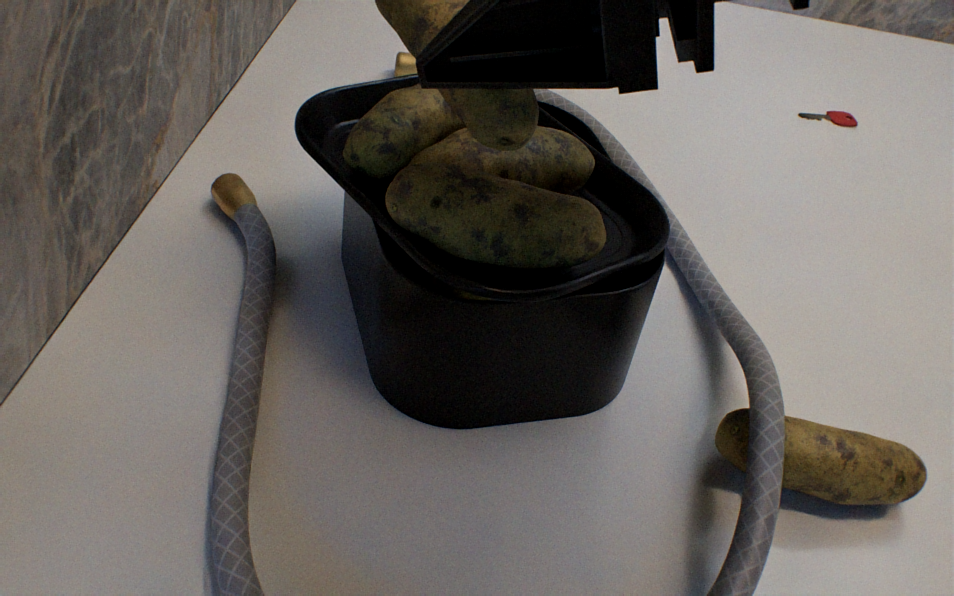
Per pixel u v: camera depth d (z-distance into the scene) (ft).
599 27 1.106
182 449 1.420
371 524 1.364
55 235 1.510
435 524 1.379
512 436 1.529
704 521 1.451
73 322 1.589
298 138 1.519
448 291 1.765
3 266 1.370
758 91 2.618
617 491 1.472
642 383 1.665
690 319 1.819
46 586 1.224
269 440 1.455
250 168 2.002
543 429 1.550
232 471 1.340
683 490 1.492
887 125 2.567
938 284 2.023
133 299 1.651
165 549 1.288
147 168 1.831
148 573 1.258
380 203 1.496
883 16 3.055
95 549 1.274
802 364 1.763
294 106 2.219
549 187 1.536
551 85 1.128
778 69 2.747
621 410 1.608
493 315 1.370
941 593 1.409
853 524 1.487
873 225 2.168
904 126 2.577
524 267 1.394
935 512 1.529
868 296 1.955
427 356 1.432
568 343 1.454
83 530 1.293
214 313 1.652
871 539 1.469
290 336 1.635
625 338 1.502
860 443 1.437
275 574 1.282
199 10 1.943
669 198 2.137
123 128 1.687
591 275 1.378
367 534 1.350
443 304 1.359
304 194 1.958
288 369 1.575
